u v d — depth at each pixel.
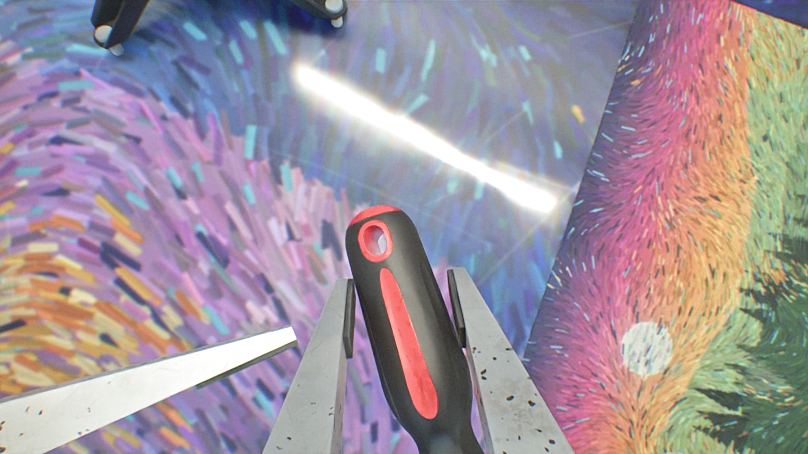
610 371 0.393
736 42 0.401
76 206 0.384
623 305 0.394
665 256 0.396
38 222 0.383
